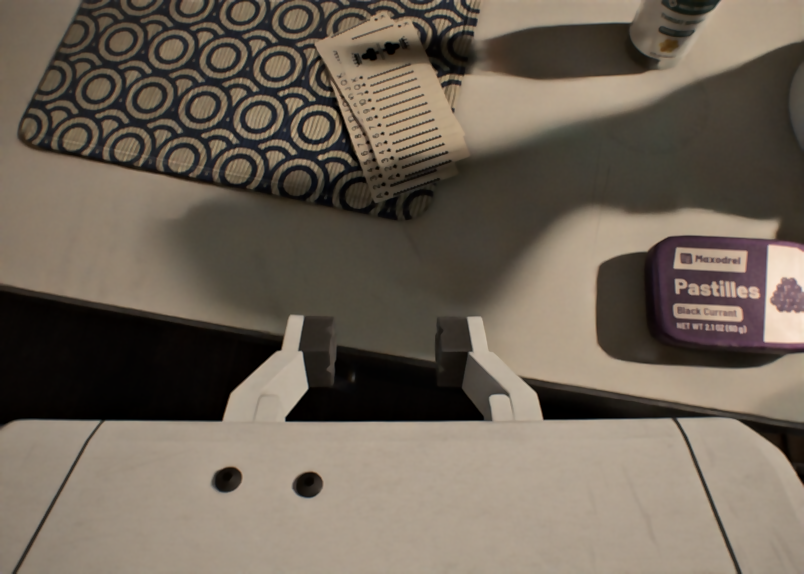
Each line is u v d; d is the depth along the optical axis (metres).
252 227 0.300
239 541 0.099
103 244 0.303
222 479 0.107
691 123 0.301
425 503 0.106
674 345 0.255
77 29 0.344
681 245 0.260
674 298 0.253
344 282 0.287
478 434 0.120
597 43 0.320
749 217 0.283
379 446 0.116
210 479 0.108
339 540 0.100
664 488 0.111
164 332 1.079
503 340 0.273
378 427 0.121
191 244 0.299
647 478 0.112
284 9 0.337
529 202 0.294
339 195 0.298
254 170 0.306
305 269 0.291
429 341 0.276
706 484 0.112
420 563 0.097
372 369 0.716
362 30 0.327
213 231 0.301
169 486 0.106
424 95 0.306
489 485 0.110
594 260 0.282
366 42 0.322
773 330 0.246
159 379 1.053
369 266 0.289
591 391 0.264
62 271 0.300
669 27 0.277
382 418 1.005
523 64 0.319
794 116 0.289
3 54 0.348
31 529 0.098
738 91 0.305
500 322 0.276
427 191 0.295
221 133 0.314
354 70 0.316
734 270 0.255
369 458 0.114
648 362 0.266
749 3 0.322
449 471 0.112
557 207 0.292
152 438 0.115
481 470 0.112
